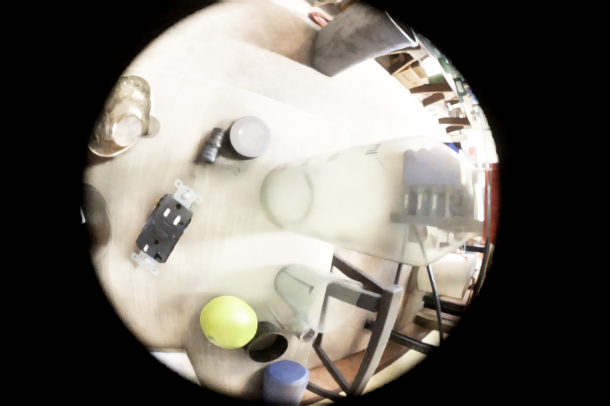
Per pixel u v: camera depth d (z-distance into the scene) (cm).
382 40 80.0
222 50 96.7
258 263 27.1
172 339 20.5
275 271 28.3
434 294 117.2
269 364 27.1
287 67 118.1
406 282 194.0
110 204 17.6
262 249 27.4
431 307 220.1
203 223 23.6
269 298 27.9
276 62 114.2
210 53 93.4
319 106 130.3
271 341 28.1
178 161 22.0
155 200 20.7
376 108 160.5
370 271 158.9
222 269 24.7
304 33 124.2
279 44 114.6
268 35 110.3
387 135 167.2
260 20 106.4
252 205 26.6
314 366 135.5
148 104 17.2
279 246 28.6
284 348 25.9
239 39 100.9
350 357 153.0
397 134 175.9
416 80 171.5
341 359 150.1
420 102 210.7
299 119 29.8
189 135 22.4
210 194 24.0
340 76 140.4
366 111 153.6
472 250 188.6
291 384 22.0
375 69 164.1
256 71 108.2
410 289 191.3
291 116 29.1
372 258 159.1
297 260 30.0
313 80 128.0
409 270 194.9
